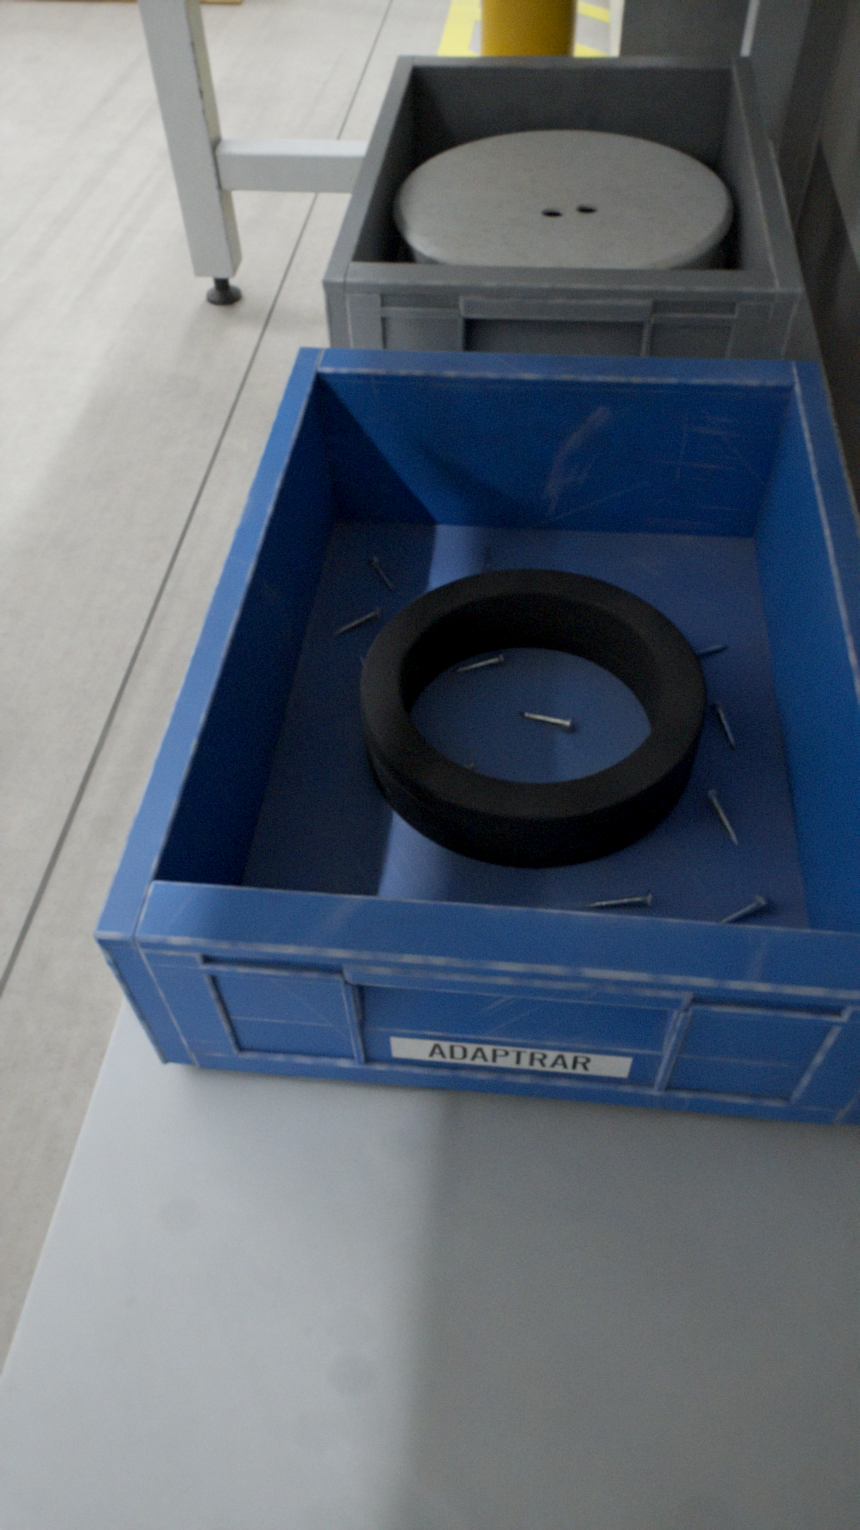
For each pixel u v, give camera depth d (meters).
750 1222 0.418
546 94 0.912
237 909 0.375
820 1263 0.408
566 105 0.917
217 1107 0.452
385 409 0.619
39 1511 0.365
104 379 1.187
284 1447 0.374
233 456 1.088
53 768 0.826
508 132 0.937
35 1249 0.601
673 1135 0.440
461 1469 0.369
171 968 0.383
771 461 0.620
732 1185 0.427
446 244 0.761
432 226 0.780
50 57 1.841
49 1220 0.610
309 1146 0.441
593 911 0.493
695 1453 0.371
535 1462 0.370
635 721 0.568
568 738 0.562
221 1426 0.379
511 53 1.188
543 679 0.590
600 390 0.596
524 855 0.500
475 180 0.828
